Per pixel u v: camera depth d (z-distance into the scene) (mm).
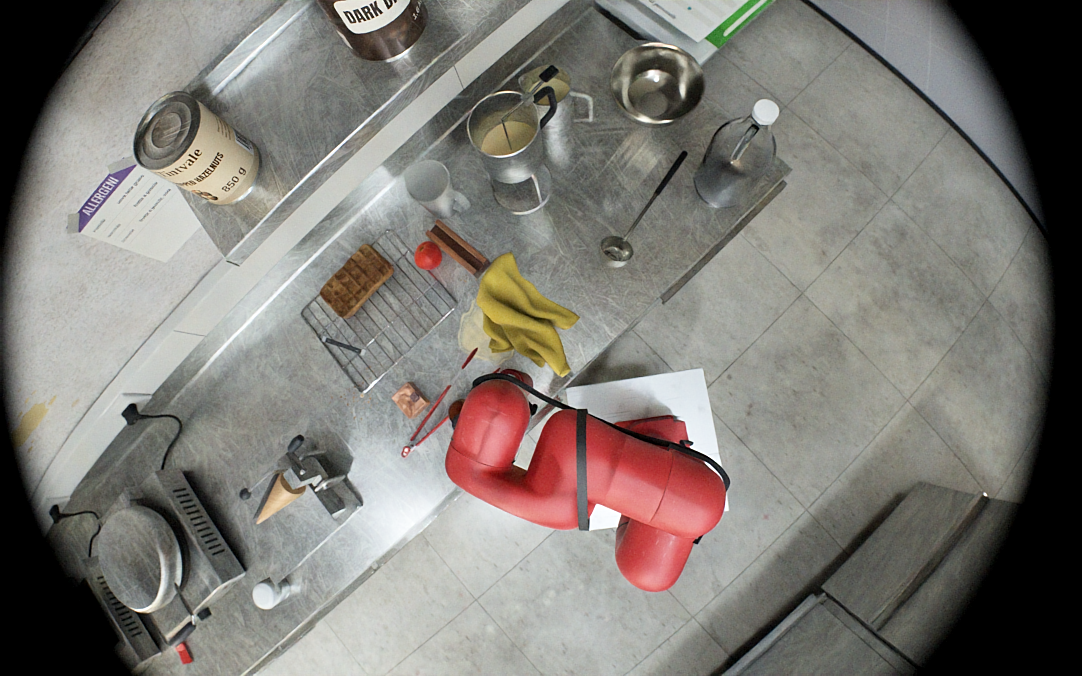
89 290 716
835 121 1881
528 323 955
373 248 1041
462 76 957
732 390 1770
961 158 1778
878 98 1870
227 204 586
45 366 734
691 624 1651
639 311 973
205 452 1054
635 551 521
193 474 1049
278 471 854
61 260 633
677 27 969
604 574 1724
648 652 1654
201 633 984
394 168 1064
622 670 1655
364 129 588
